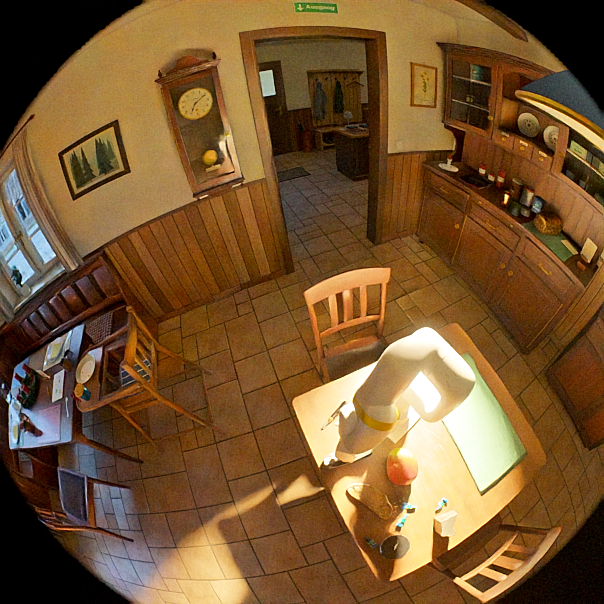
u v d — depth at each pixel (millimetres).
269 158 1586
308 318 2092
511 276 1529
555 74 56
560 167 863
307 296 1065
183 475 1328
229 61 983
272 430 1537
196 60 818
